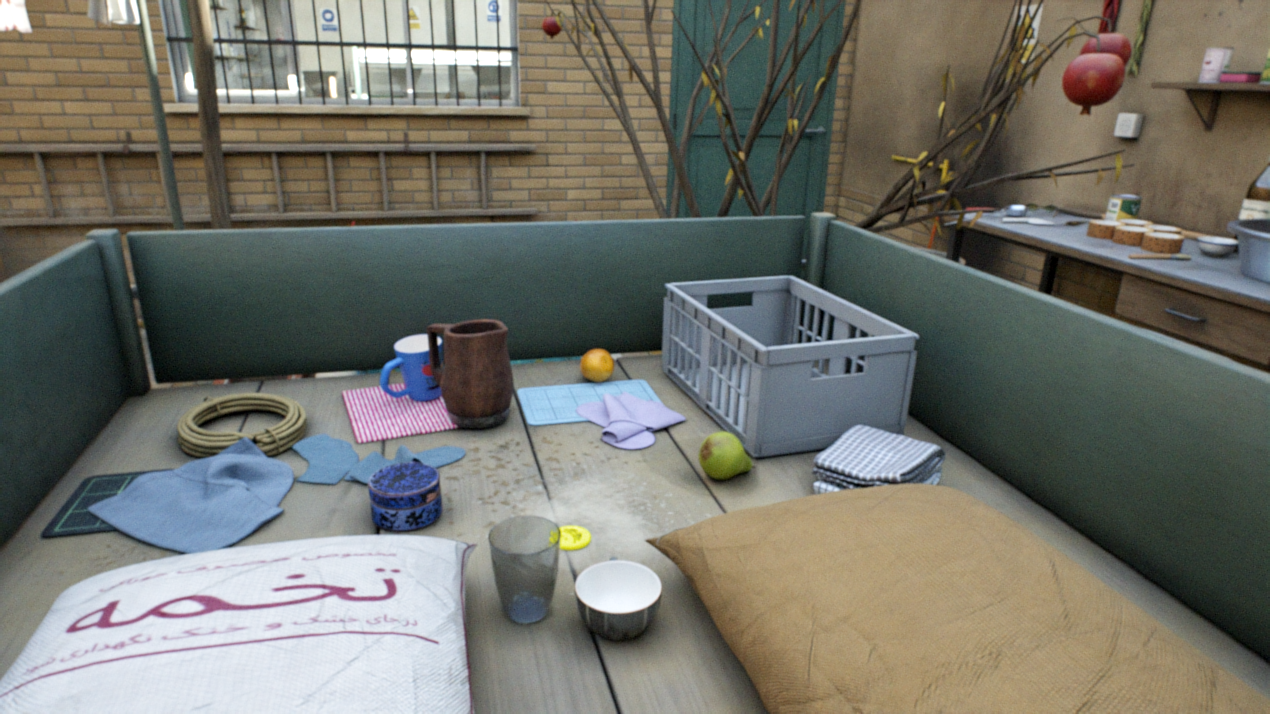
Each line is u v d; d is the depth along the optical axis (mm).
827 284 1815
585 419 1487
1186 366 969
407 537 899
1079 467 1141
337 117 4376
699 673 869
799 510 933
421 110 4429
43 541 1081
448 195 4667
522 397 1581
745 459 1276
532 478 1276
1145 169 3055
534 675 861
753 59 4844
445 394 1421
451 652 729
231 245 1545
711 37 4736
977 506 946
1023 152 3661
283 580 771
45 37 3927
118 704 608
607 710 816
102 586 782
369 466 1264
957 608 739
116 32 3992
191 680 634
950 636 702
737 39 4779
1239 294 2121
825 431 1377
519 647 902
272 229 1559
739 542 894
